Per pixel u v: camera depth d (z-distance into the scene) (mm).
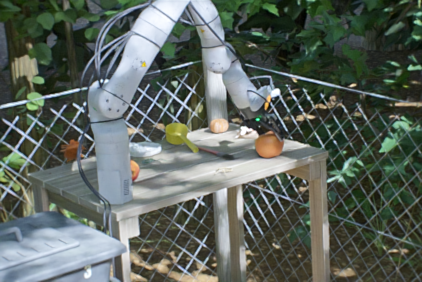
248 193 4492
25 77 4736
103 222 3110
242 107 3282
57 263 2802
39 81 3976
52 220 3110
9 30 4702
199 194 3138
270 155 3355
